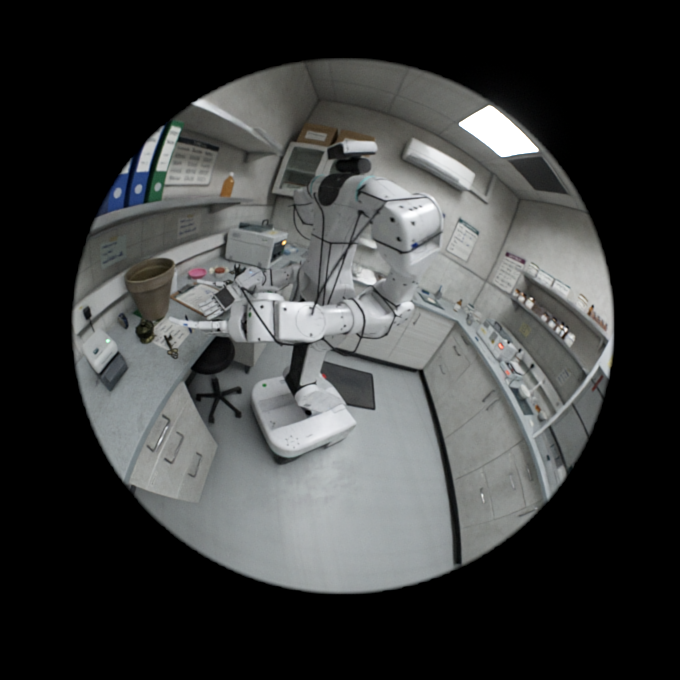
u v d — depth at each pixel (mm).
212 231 989
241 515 600
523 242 1449
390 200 300
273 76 321
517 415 795
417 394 2030
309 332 378
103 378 198
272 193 1616
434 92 475
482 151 1012
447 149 1281
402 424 1624
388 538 668
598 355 416
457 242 1923
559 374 820
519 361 1356
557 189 564
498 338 1388
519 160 698
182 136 283
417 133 1225
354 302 494
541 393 963
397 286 483
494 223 1697
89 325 224
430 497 992
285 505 775
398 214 292
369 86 650
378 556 526
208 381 1307
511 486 530
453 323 1865
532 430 679
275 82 395
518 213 1469
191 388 1175
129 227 326
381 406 1749
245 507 661
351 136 1169
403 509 894
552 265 1026
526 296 1285
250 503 700
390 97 766
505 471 656
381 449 1348
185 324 321
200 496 521
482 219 1707
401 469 1212
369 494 985
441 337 1968
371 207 352
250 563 303
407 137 1280
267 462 997
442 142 1236
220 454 893
